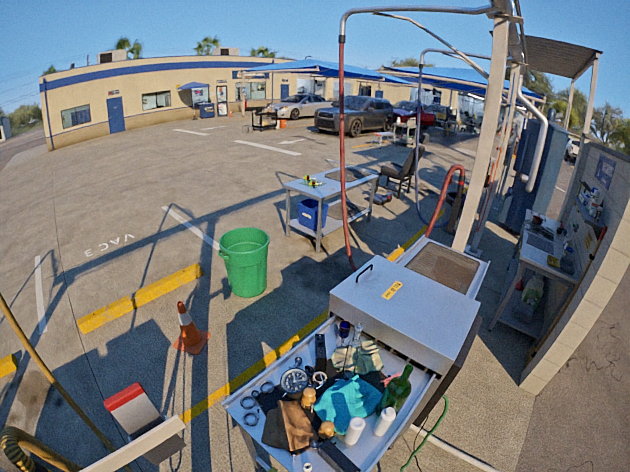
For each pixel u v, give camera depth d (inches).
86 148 408.29
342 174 98.57
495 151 492.56
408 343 44.01
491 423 63.00
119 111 530.11
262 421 35.68
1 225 152.65
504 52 52.53
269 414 36.55
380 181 246.10
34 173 289.43
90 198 198.48
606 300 47.02
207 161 287.18
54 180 250.26
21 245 130.31
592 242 64.91
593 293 49.71
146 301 103.25
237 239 114.86
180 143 379.50
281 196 204.58
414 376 42.90
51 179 254.86
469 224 78.11
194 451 57.00
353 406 36.58
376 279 56.27
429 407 47.04
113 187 220.25
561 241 89.45
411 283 55.34
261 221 169.19
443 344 41.46
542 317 89.98
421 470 54.13
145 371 76.25
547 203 148.78
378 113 469.68
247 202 193.30
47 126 410.04
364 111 438.37
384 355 47.03
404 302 50.41
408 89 990.08
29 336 75.52
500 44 52.21
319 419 36.28
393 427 35.03
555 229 99.20
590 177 82.13
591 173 81.45
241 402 37.69
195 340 86.93
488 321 100.87
